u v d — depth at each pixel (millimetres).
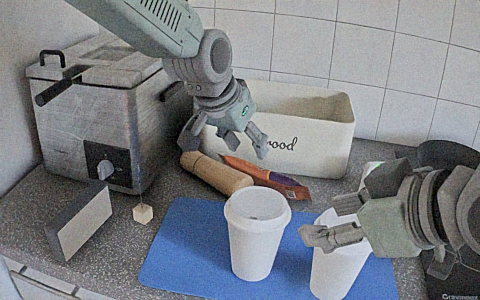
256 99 969
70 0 332
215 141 820
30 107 782
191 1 922
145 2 370
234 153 825
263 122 779
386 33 848
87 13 360
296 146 790
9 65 684
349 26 864
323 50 908
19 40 699
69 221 549
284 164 815
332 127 755
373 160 893
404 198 283
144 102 658
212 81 494
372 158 901
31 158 811
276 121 772
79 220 575
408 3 799
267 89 951
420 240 278
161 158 777
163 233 638
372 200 320
